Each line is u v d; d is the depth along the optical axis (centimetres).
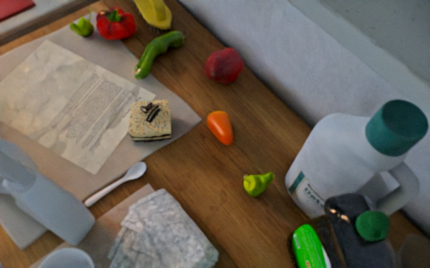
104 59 82.6
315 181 57.5
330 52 62.5
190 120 75.8
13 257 60.9
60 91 77.6
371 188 56.0
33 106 75.4
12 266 60.2
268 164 71.8
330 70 64.8
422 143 57.4
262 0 69.1
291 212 67.2
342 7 28.3
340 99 66.8
